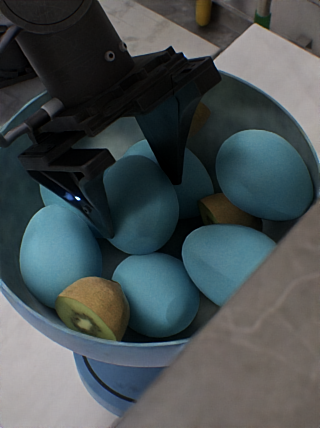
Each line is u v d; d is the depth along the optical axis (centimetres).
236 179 67.7
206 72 60.7
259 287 21.4
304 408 19.7
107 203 64.5
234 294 21.4
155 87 59.0
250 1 224.8
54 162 61.3
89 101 59.5
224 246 65.4
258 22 194.5
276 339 20.6
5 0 51.1
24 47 60.0
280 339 20.6
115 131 79.8
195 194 73.4
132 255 70.8
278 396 19.9
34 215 71.1
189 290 67.4
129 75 59.9
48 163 61.4
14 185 75.5
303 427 19.5
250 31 112.2
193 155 75.0
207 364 20.3
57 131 62.1
